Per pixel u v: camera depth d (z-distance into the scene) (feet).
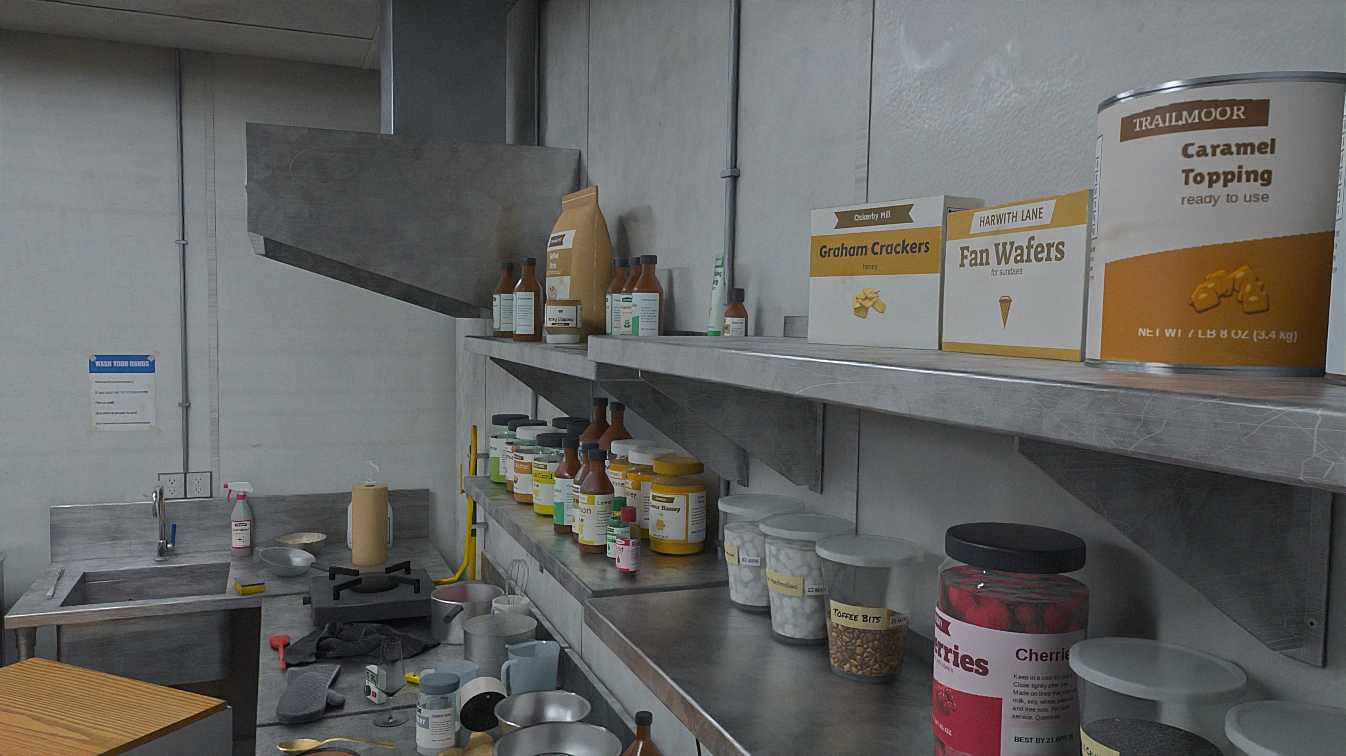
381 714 7.648
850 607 3.540
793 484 4.768
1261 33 2.515
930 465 3.772
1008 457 3.373
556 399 7.678
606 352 4.200
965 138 3.569
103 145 11.967
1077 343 2.543
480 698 7.226
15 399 11.836
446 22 8.768
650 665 3.736
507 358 6.291
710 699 3.385
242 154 12.501
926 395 2.140
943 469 3.699
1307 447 1.361
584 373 4.731
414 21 8.672
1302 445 1.367
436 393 13.555
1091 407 1.711
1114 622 2.959
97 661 10.378
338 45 11.832
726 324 4.953
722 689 3.476
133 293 12.186
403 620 9.936
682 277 6.041
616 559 4.955
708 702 3.359
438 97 8.788
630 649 3.946
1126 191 2.142
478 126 8.928
